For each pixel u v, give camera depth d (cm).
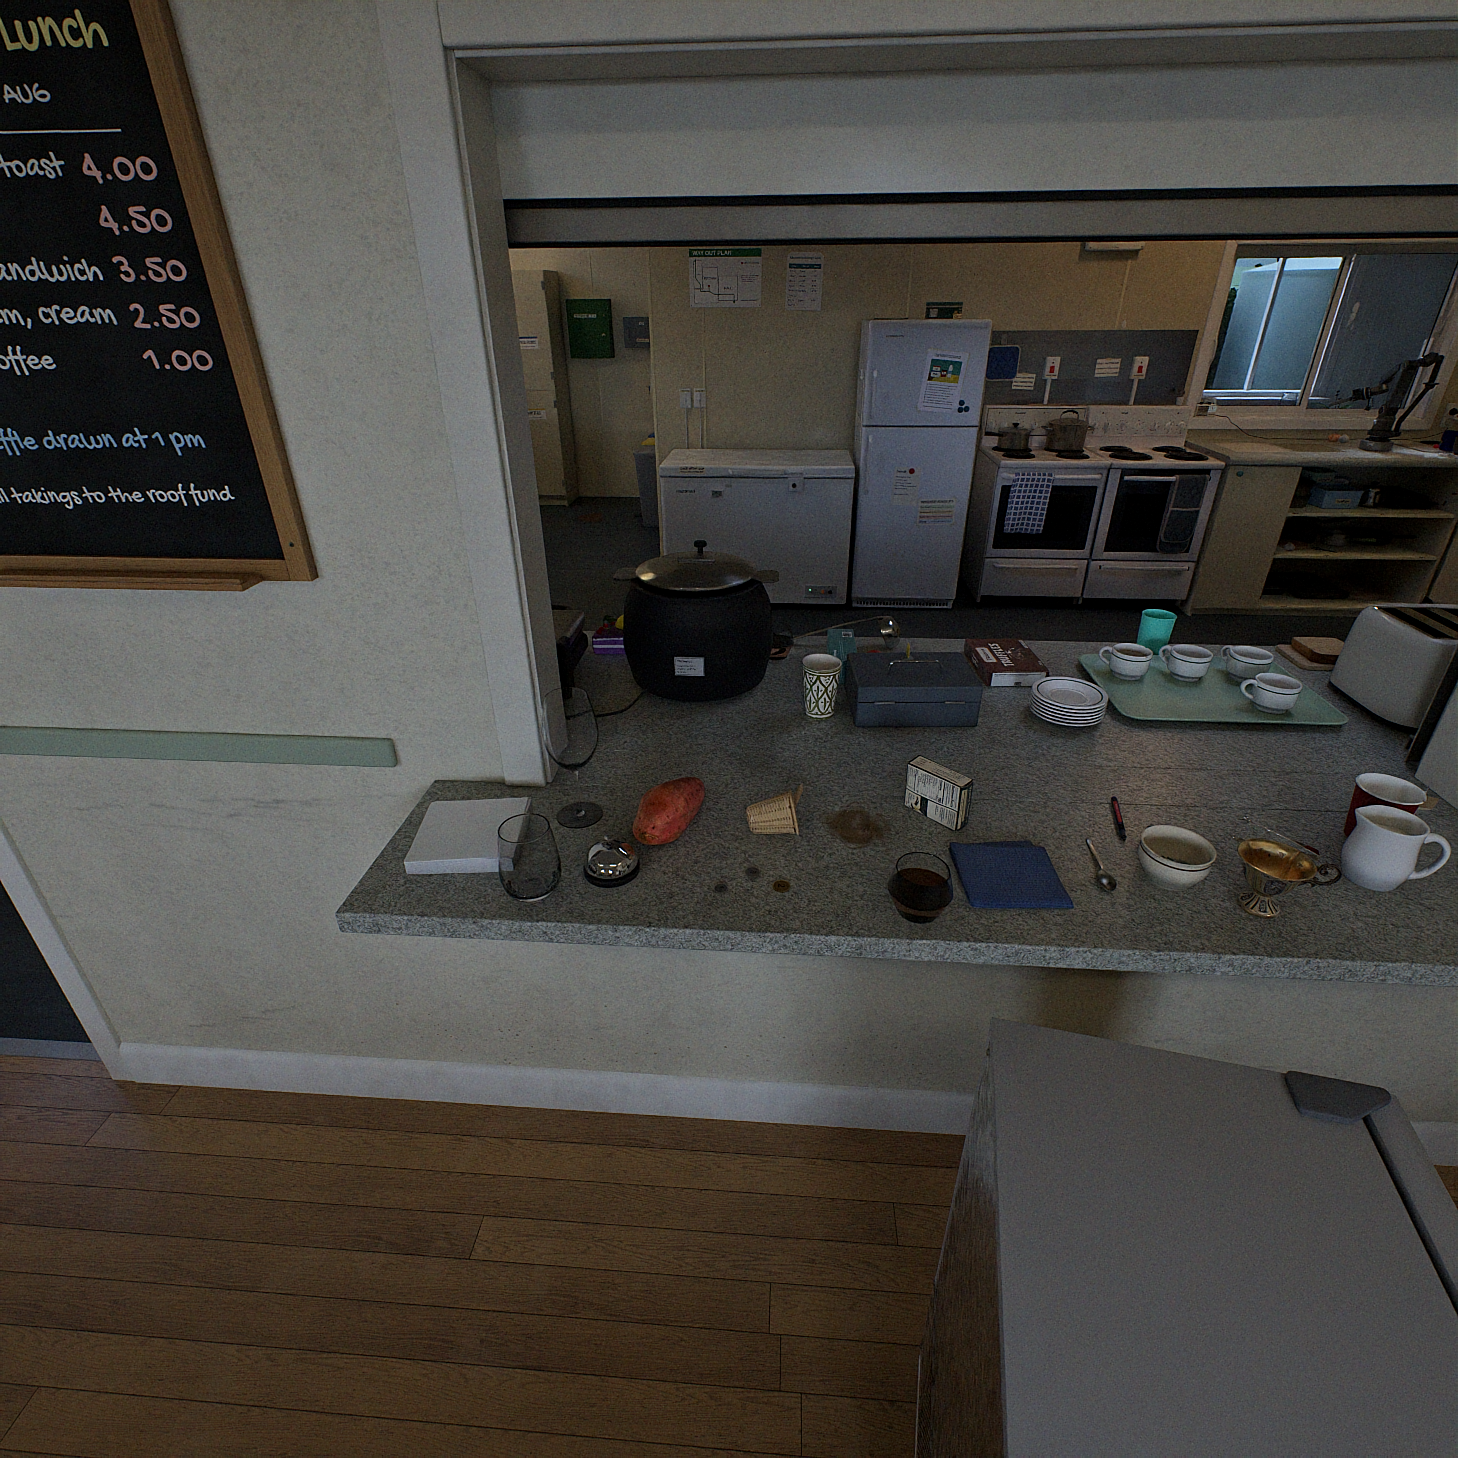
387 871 121.1
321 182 101.5
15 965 225.8
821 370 478.9
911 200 110.7
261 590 129.3
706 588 157.7
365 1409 134.8
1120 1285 73.8
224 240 104.1
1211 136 102.3
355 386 113.1
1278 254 439.7
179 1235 160.1
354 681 136.1
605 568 555.8
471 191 100.7
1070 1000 158.8
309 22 93.9
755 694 174.5
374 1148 176.3
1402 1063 160.3
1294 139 101.8
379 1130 180.2
